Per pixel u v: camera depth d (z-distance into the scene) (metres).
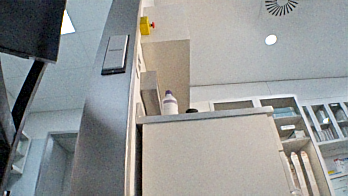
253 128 0.811
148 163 0.755
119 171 0.604
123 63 0.849
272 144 0.765
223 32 3.020
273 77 3.871
